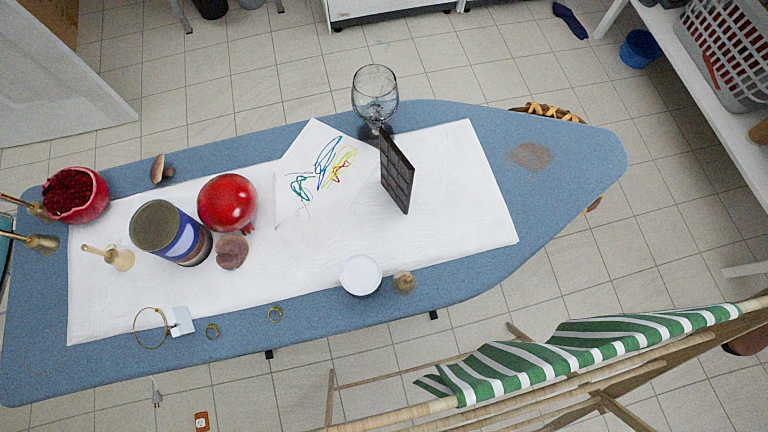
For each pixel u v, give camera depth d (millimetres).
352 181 634
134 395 1306
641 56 1836
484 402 1309
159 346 547
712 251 1492
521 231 609
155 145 1655
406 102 690
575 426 1277
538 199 628
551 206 624
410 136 664
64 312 562
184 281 577
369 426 373
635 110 1726
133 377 536
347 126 673
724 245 1501
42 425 1271
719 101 1392
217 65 1803
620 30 1899
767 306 413
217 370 1342
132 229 491
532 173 644
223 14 1907
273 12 1920
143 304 564
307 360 1359
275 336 555
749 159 1305
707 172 1618
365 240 600
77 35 1885
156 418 1282
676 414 1286
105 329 551
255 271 583
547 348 448
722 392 1310
